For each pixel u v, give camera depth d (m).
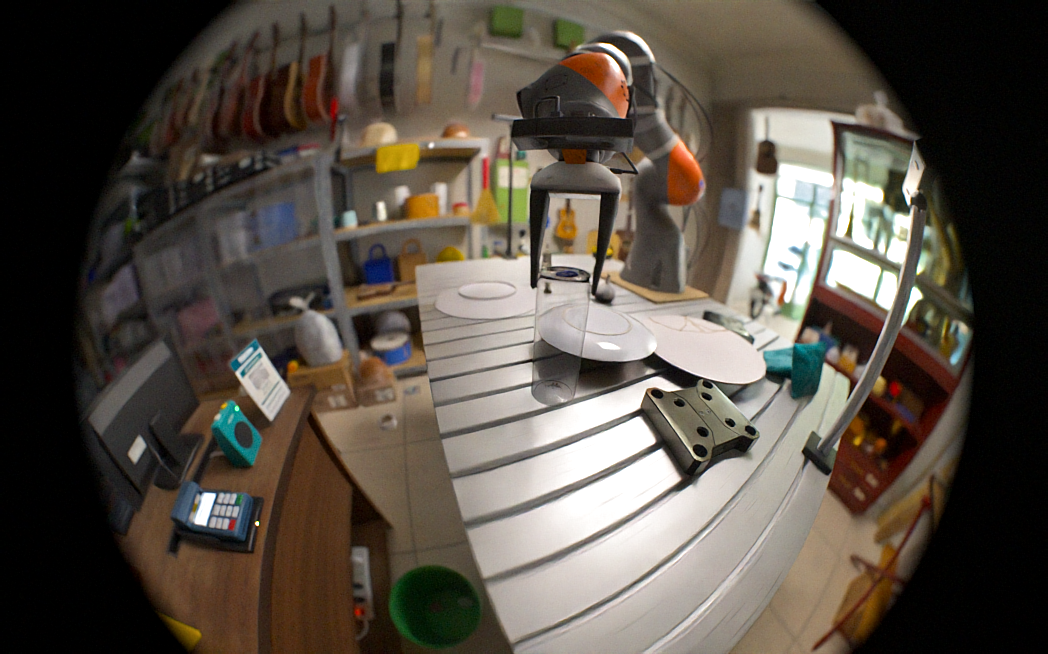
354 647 0.245
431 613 0.569
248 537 0.171
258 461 0.297
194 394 0.309
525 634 0.108
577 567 0.153
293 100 0.694
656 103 0.378
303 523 0.344
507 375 0.373
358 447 1.201
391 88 0.869
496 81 1.347
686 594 0.118
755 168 1.887
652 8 0.877
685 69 1.532
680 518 0.180
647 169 0.627
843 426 0.159
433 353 0.418
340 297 1.313
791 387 0.306
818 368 0.283
